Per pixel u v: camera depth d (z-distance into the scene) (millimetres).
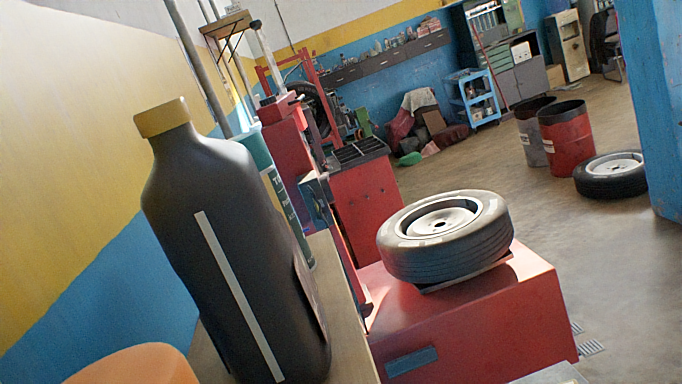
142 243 624
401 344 1928
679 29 2575
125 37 917
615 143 4437
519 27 6532
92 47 724
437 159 5948
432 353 1850
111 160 630
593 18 6250
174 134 394
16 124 450
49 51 577
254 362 439
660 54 2607
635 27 2704
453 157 5791
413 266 1975
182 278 419
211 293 417
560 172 4165
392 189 3597
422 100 6539
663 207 3060
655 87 2732
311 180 1835
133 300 540
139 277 577
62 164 504
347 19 6842
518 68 6513
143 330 535
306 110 3414
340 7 6790
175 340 607
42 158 471
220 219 401
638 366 2128
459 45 7115
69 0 707
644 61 2737
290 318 436
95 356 430
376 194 3593
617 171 3566
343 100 7130
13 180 413
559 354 2028
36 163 458
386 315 2046
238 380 454
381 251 2109
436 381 1993
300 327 444
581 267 2925
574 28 6840
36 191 440
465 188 4755
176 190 391
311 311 469
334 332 546
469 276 1994
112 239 548
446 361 1973
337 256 736
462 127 6230
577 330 2289
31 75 513
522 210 3888
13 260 375
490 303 1926
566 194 3866
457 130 6212
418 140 6386
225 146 427
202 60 1792
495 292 1921
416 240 2013
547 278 1926
